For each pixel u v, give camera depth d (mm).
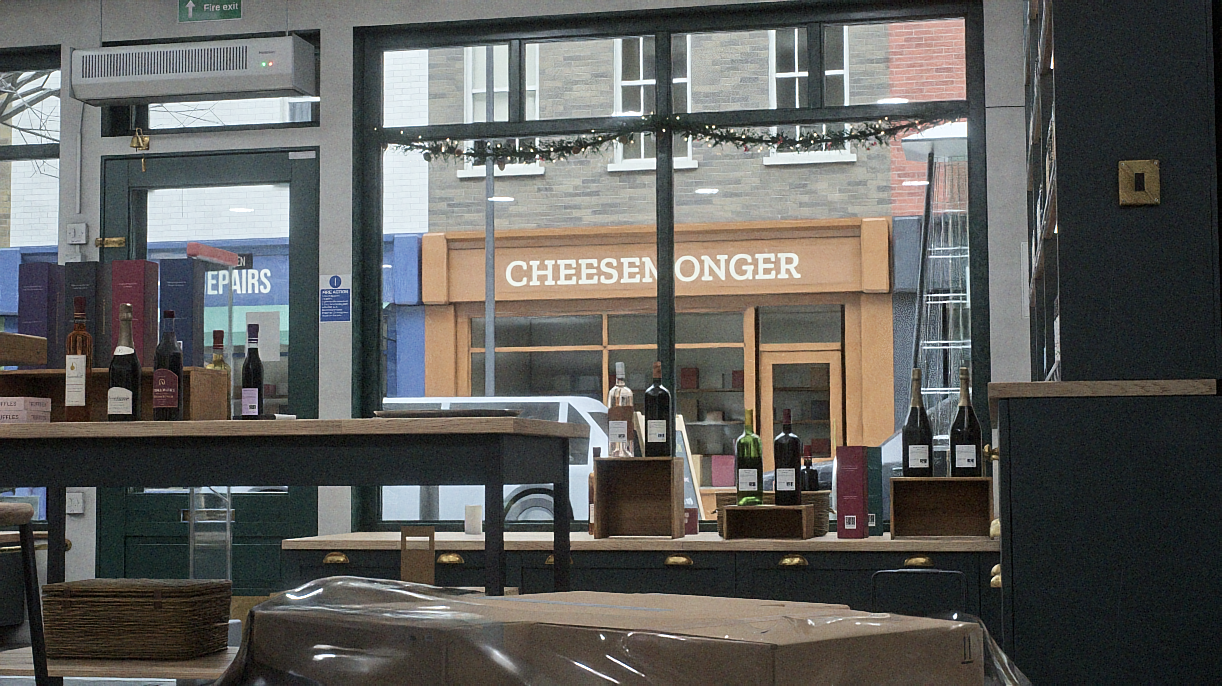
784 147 7239
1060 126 3454
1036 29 5329
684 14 7445
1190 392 3374
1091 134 3441
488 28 7625
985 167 7158
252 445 4666
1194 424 3368
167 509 7652
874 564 6300
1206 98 3402
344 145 7587
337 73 7615
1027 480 3425
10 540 7635
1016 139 7011
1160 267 3399
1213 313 3374
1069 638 3390
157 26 7802
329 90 7617
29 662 4968
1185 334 3382
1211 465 3357
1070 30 3462
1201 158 3396
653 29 7476
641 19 7489
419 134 7658
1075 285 3429
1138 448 3386
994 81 7043
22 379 5264
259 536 7571
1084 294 3425
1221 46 3442
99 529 7708
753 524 6705
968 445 6429
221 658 5043
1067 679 3386
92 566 7702
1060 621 3396
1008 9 7050
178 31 7780
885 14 7279
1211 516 3352
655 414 6649
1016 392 3440
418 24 7584
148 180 7768
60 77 7883
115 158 7809
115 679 6342
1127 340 3403
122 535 7687
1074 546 3399
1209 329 3374
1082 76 3452
